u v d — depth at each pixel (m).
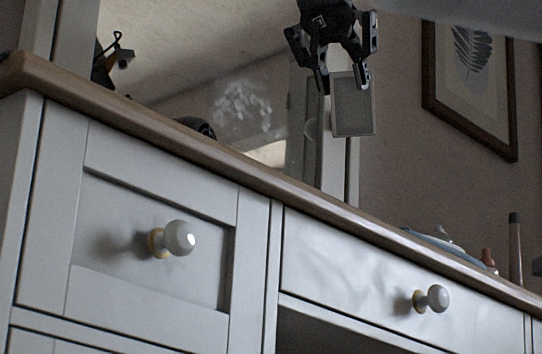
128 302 0.894
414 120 2.173
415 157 2.143
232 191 1.023
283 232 1.068
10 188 0.831
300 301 1.063
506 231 2.356
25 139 0.852
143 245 0.932
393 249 1.196
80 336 0.850
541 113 2.625
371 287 1.156
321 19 1.434
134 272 0.917
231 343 0.975
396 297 1.187
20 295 0.815
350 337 1.141
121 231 0.917
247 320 0.998
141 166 0.941
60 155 0.875
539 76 2.664
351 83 1.456
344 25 1.420
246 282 1.009
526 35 0.701
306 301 1.080
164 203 0.963
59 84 0.866
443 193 2.192
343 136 1.455
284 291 1.050
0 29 1.434
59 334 0.835
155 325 0.911
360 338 1.143
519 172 2.466
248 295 1.007
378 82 2.104
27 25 1.369
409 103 2.173
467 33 2.406
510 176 2.428
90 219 0.894
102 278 0.879
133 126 0.927
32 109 0.864
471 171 2.300
